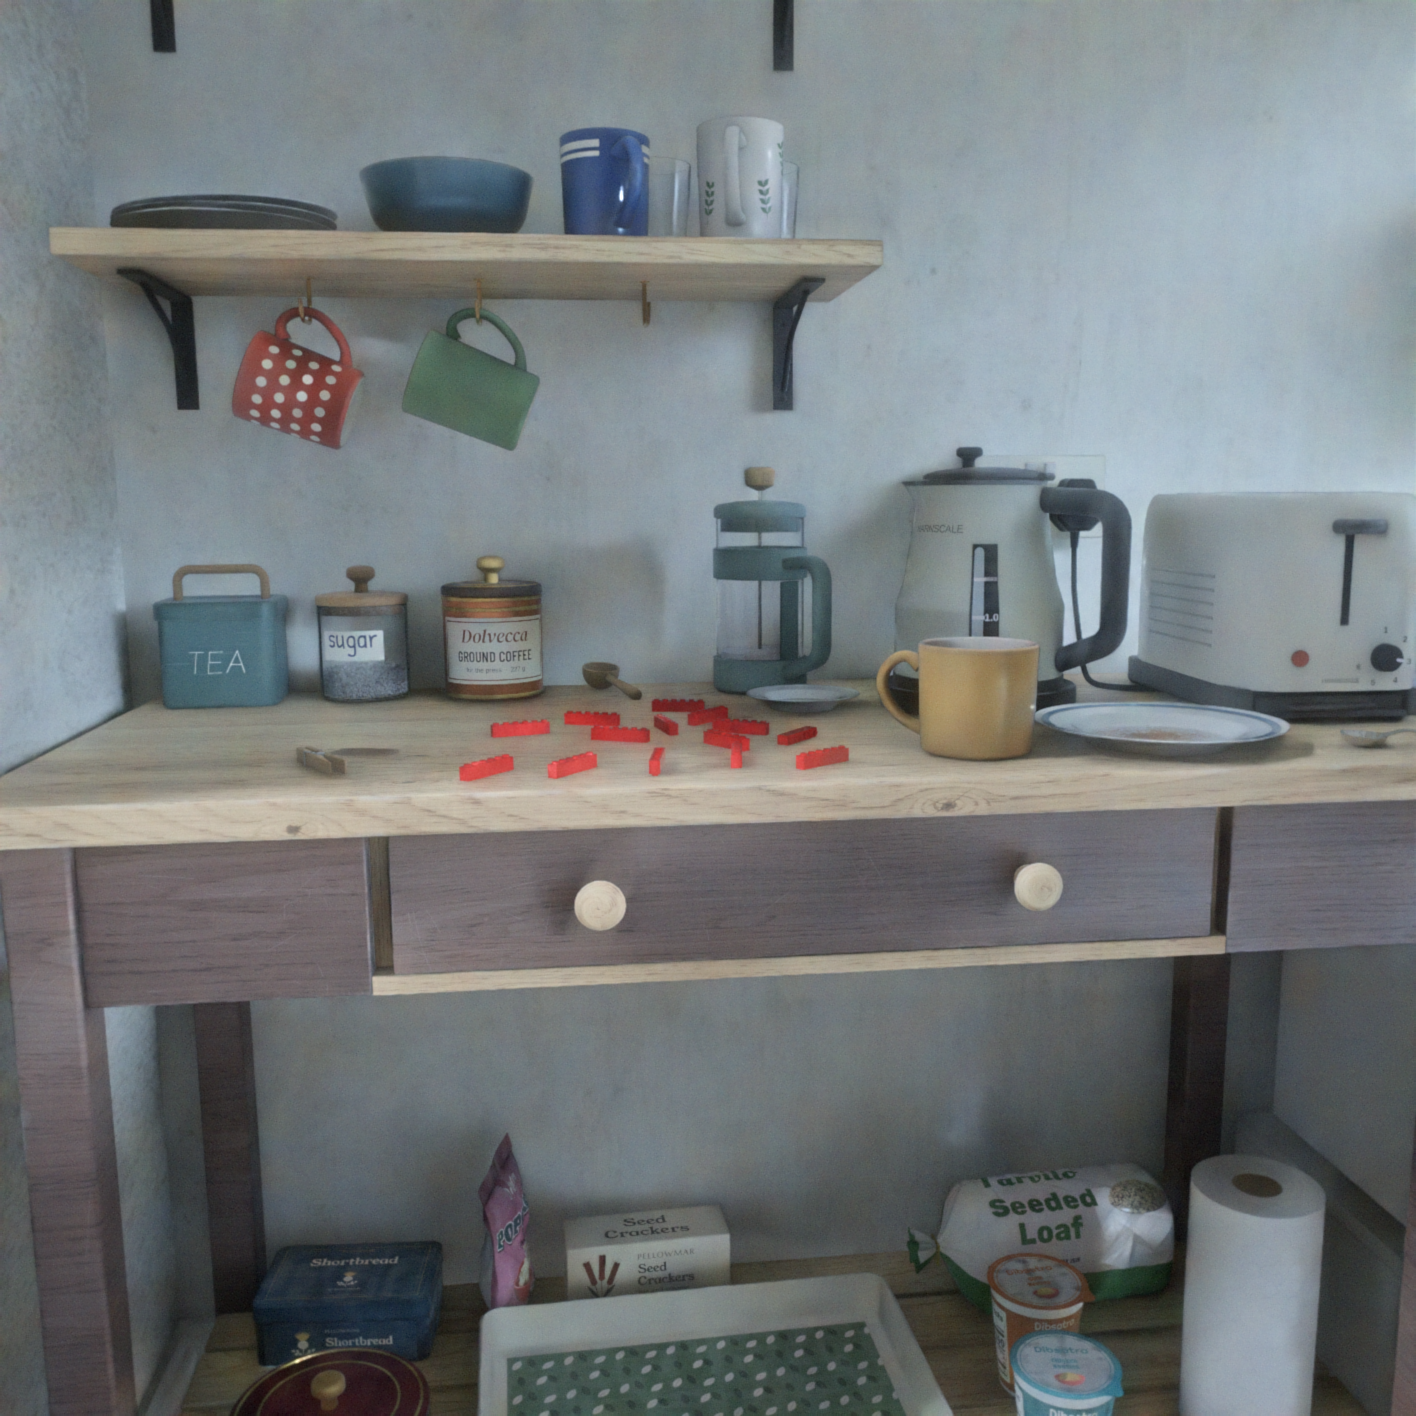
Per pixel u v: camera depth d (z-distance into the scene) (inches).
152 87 49.86
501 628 50.09
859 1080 59.49
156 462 51.93
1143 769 37.19
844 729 43.90
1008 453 55.90
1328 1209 53.73
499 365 46.55
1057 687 46.72
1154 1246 54.41
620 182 45.37
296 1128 56.75
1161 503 50.12
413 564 53.70
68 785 36.04
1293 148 55.34
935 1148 60.45
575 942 36.80
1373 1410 51.05
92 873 35.11
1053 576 46.54
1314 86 55.04
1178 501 48.62
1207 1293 46.11
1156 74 54.20
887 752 39.91
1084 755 39.25
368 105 50.85
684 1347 51.96
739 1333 52.83
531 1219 58.66
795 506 50.92
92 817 33.73
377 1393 44.89
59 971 35.09
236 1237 54.19
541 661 51.91
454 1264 58.55
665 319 53.39
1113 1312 54.34
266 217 44.04
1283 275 56.12
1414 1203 42.77
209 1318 57.51
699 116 52.34
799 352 54.22
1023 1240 53.39
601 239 44.14
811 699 49.14
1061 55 53.63
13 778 37.00
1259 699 44.13
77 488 47.60
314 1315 50.93
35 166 44.39
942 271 54.40
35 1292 42.00
